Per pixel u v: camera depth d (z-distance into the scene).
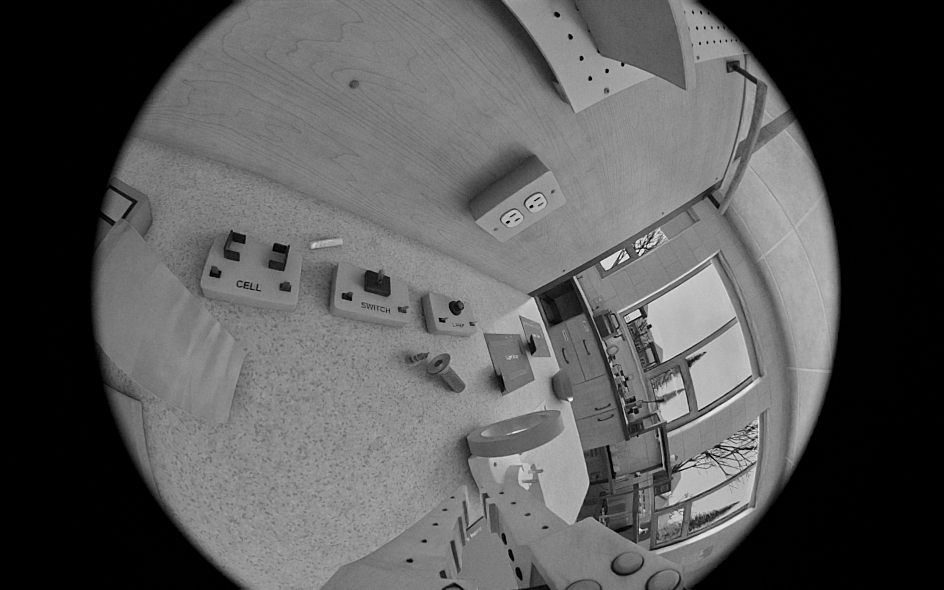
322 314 0.162
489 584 0.079
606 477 1.324
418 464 0.155
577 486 0.348
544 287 0.642
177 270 0.056
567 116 0.177
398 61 0.102
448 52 0.104
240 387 0.080
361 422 0.142
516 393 0.344
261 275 0.114
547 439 0.157
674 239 1.453
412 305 0.258
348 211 0.239
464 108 0.162
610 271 1.996
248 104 0.069
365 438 0.137
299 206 0.179
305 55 0.062
